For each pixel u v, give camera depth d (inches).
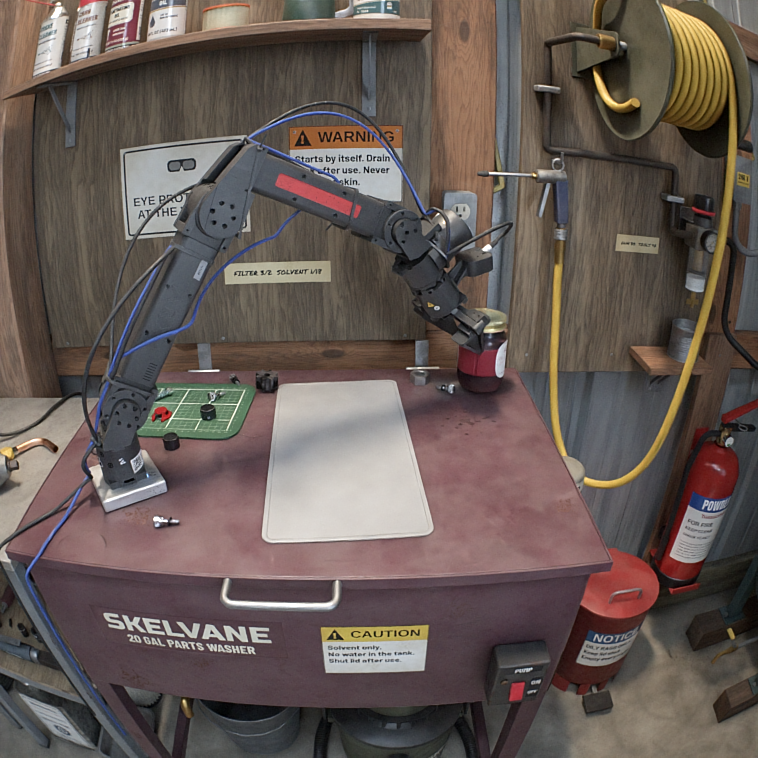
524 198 40.81
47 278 41.68
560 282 41.82
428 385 40.03
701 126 30.08
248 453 32.43
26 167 36.72
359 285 43.49
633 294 44.32
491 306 46.80
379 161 39.49
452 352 46.77
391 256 42.61
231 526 26.82
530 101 37.59
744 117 26.06
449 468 31.37
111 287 42.47
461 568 24.57
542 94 37.34
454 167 40.41
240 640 26.44
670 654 56.05
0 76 28.80
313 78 36.62
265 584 24.00
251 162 24.70
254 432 34.43
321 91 37.08
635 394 50.98
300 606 22.60
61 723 39.42
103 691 29.75
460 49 36.47
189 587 24.74
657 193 40.63
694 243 39.74
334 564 24.78
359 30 30.25
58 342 44.19
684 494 48.54
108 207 39.66
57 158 37.40
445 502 28.75
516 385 40.11
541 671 26.27
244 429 34.71
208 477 30.27
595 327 45.48
